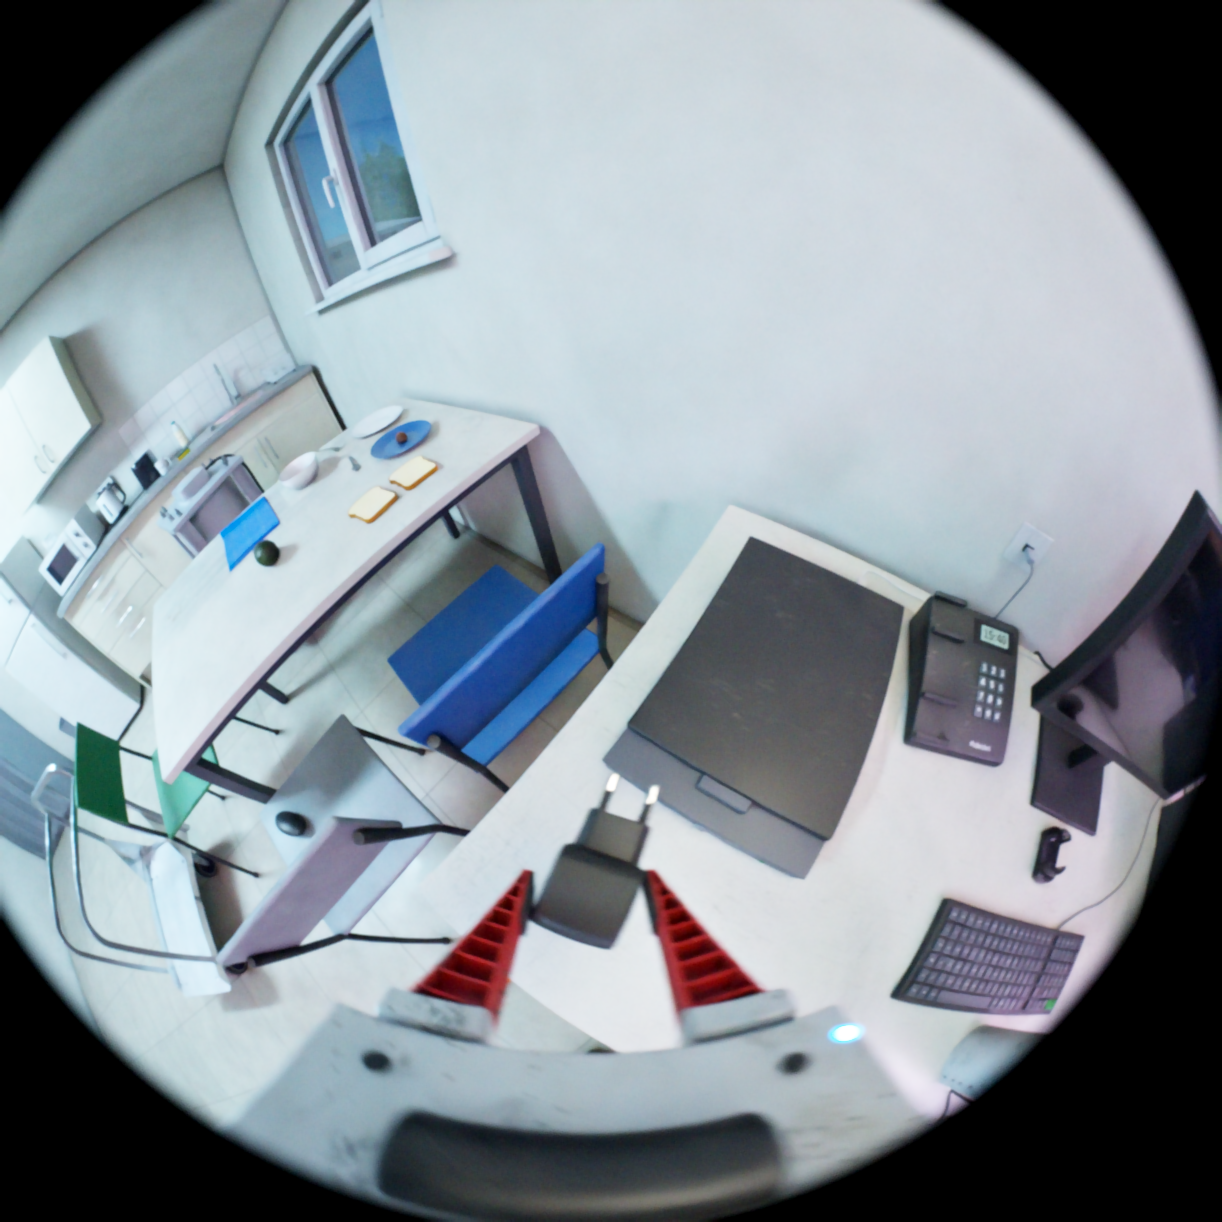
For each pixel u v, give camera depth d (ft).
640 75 0.768
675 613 1.731
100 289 2.056
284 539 2.764
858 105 0.417
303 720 4.218
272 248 3.938
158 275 3.137
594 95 0.952
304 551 2.577
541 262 2.016
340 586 2.258
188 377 4.926
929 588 1.700
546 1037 1.629
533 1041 1.597
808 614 1.412
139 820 2.844
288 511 3.075
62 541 2.745
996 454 1.006
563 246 1.842
